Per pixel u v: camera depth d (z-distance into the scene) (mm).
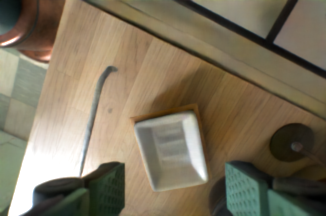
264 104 265
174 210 324
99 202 65
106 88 268
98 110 277
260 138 280
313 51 270
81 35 249
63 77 266
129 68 258
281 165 291
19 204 334
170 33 260
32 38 734
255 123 273
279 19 232
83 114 280
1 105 1256
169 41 267
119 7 254
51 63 261
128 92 268
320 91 286
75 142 294
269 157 288
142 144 237
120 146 293
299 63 246
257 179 63
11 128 1302
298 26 262
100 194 66
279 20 232
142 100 270
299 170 286
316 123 270
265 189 60
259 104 265
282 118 270
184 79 260
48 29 772
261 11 259
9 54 1158
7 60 1169
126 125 282
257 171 71
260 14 260
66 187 56
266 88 278
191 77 258
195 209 321
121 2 252
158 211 326
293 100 280
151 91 266
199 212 323
